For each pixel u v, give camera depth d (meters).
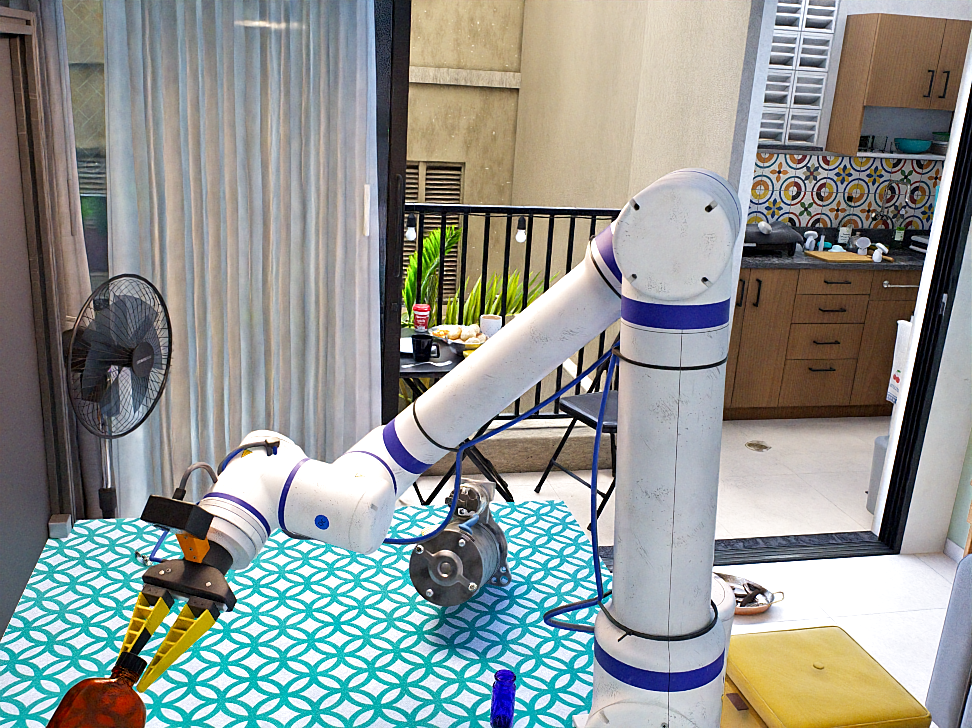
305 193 2.721
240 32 2.606
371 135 2.722
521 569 1.933
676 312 0.977
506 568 1.838
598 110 5.946
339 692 1.524
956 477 3.726
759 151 5.210
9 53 1.686
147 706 1.464
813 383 5.126
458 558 1.621
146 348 2.356
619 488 1.079
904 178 5.448
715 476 1.055
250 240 2.688
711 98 4.252
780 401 5.114
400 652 1.637
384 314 3.021
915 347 3.679
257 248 2.811
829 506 4.177
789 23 5.102
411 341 3.456
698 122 4.382
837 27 5.089
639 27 5.282
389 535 2.039
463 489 1.698
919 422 3.638
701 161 4.357
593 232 4.179
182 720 1.438
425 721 1.469
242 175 2.720
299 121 2.690
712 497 1.058
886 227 5.521
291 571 1.873
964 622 2.513
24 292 1.772
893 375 4.150
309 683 1.541
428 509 2.169
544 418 4.403
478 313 4.573
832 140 5.222
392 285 2.988
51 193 2.471
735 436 4.937
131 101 2.503
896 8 5.130
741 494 4.244
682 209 0.931
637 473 1.045
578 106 6.324
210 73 2.541
